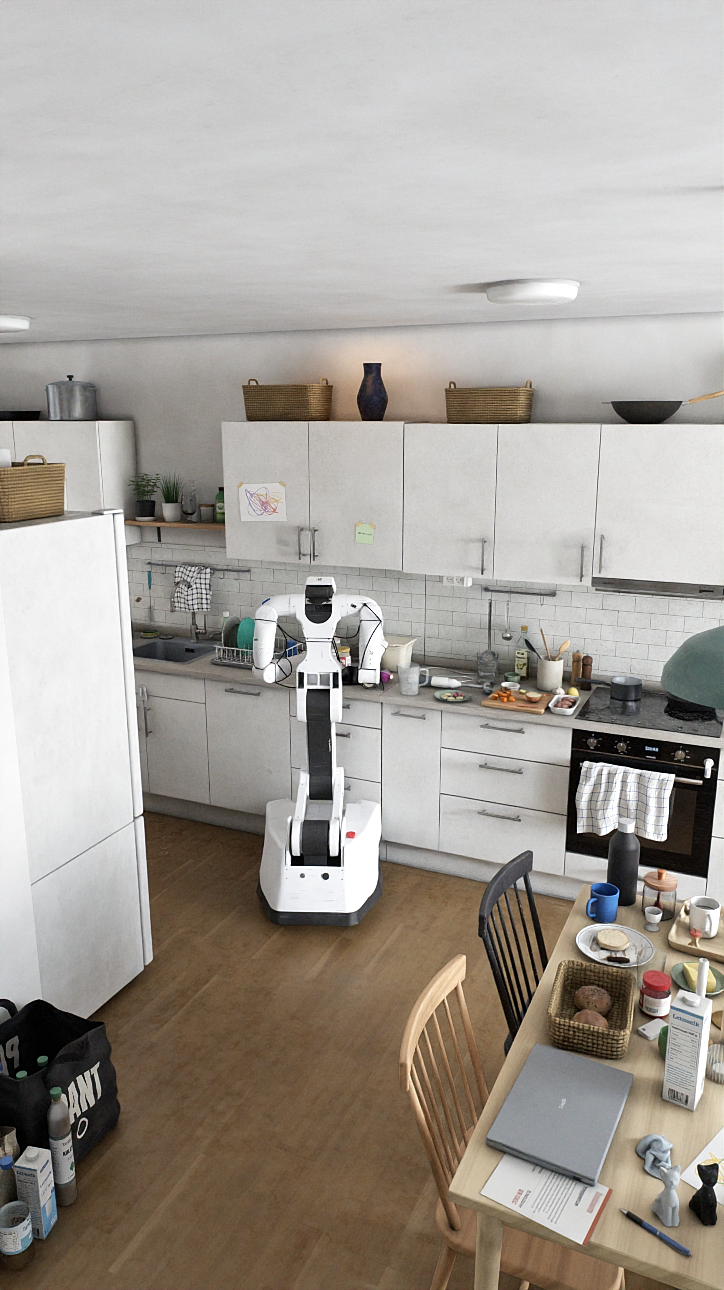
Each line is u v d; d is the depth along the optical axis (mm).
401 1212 2588
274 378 4831
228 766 4807
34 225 2054
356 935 3959
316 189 1731
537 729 4043
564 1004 2303
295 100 1237
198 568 5237
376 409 4420
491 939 2560
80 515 3158
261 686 4605
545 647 4429
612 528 3957
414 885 4376
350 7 954
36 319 4110
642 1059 2117
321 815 4195
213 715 4773
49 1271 2414
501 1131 1876
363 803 4381
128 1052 3239
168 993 3568
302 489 4539
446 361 4428
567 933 2629
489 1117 1944
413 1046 2007
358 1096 3027
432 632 4773
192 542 5283
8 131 1369
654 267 2684
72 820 3181
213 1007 3483
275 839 4031
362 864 4026
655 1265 1608
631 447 3850
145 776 5065
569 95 1221
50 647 2998
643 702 4180
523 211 1928
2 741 2781
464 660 4728
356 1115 2945
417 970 3709
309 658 4053
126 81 1164
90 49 1061
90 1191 2661
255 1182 2690
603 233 2169
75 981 3282
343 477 4432
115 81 1164
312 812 4213
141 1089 3062
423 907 4181
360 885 3987
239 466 4659
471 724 4171
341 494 4456
